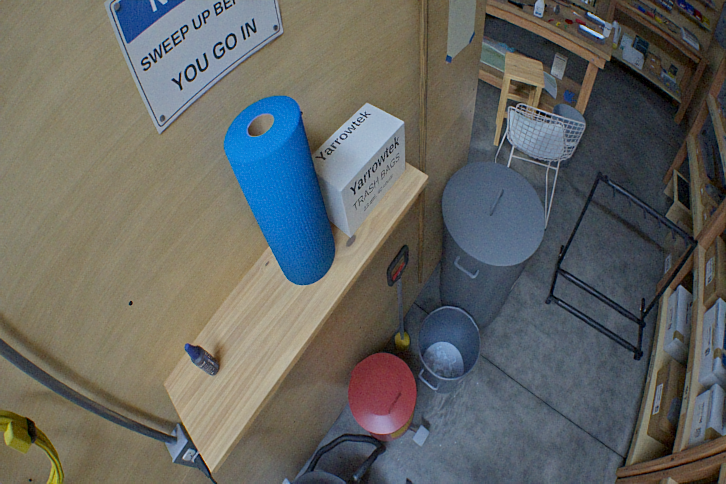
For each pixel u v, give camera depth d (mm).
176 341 493
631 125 2800
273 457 1064
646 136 2719
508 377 1648
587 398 1534
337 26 554
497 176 1433
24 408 186
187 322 507
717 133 1372
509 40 3613
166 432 521
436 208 1534
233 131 406
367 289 1209
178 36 308
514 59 2203
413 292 1791
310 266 562
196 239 471
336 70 609
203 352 464
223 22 358
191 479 645
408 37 765
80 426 302
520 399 1579
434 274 1996
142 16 250
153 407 472
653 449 1192
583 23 2089
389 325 1654
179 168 395
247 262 607
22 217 175
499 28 3797
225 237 531
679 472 790
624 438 1374
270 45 450
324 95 612
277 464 1123
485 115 2787
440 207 1583
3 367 152
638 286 1863
